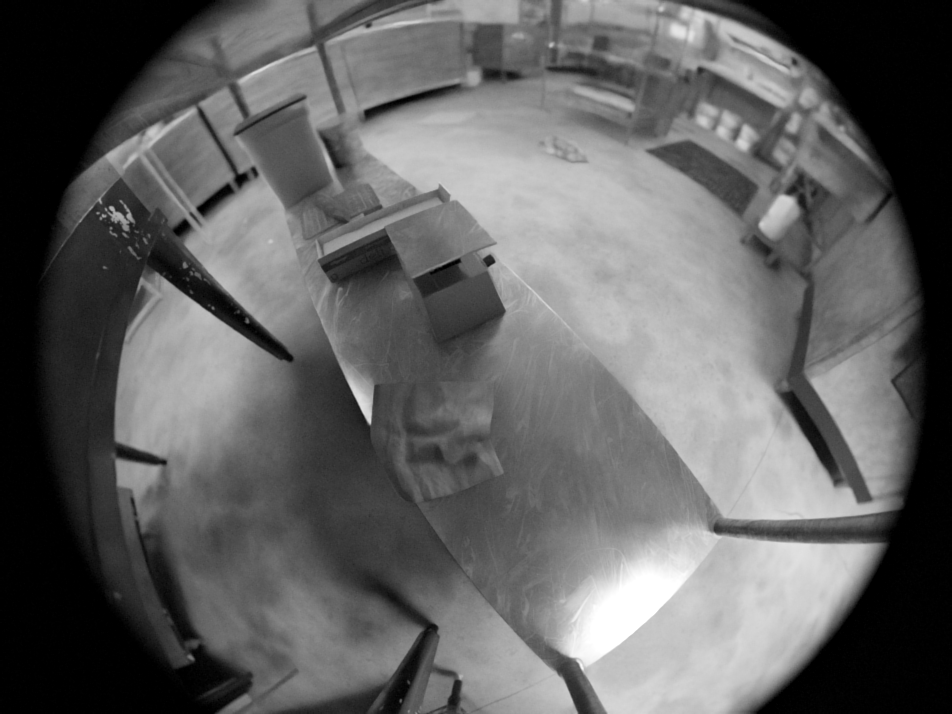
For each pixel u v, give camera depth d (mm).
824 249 819
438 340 585
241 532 635
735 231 1185
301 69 1194
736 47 1170
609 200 1237
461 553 425
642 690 383
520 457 497
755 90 1250
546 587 391
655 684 385
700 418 759
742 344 866
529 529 440
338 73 1412
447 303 494
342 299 667
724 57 1423
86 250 116
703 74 1765
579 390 546
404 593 590
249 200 1521
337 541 650
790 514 556
